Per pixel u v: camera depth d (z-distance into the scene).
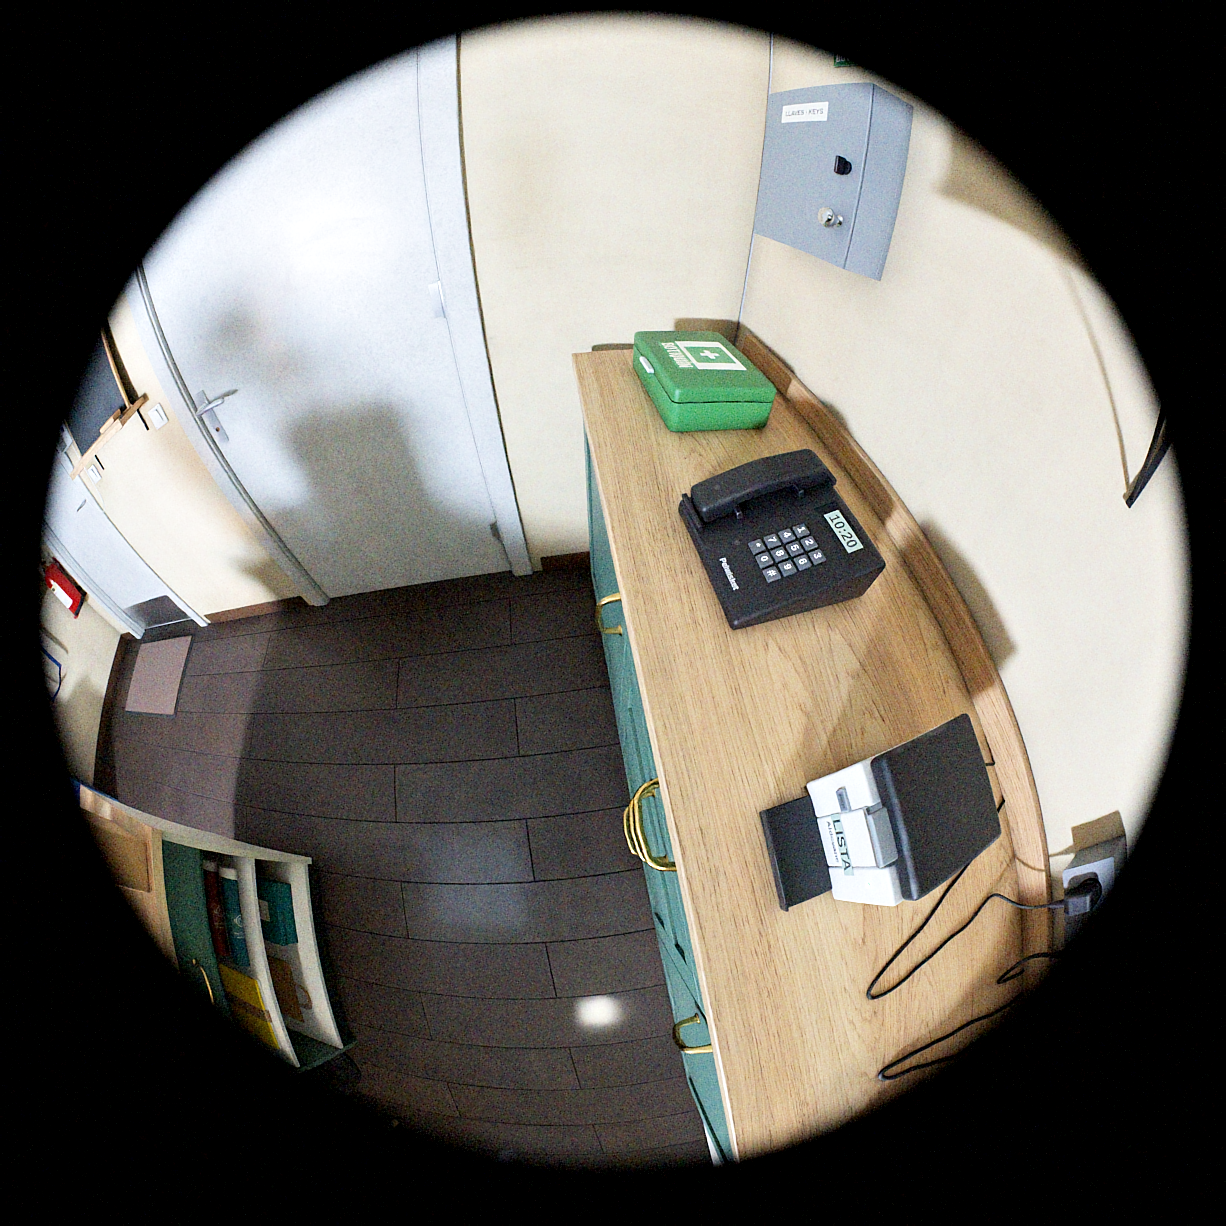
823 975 0.222
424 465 1.092
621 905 0.939
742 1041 0.189
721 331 0.885
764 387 0.584
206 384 0.603
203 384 0.597
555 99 0.344
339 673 1.313
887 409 0.482
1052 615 0.255
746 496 0.456
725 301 0.813
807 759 0.351
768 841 0.297
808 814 0.311
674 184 0.550
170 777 0.912
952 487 0.393
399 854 0.977
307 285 0.550
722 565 0.452
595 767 1.180
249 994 0.321
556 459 1.167
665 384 0.595
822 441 0.648
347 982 0.666
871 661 0.409
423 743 1.195
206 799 0.919
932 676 0.394
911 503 0.480
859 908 0.258
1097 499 0.175
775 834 0.303
